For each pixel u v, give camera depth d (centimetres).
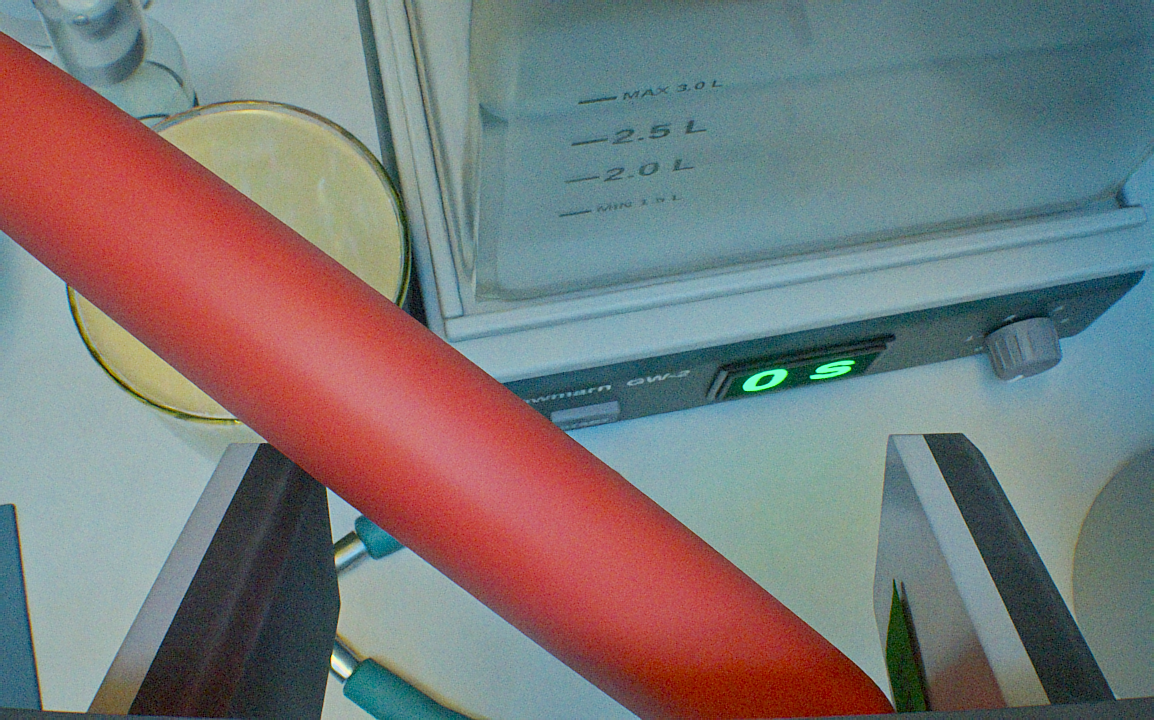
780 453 47.6
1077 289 43.3
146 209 11.4
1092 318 46.4
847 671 12.6
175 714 9.9
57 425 46.2
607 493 11.5
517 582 11.4
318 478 12.3
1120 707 7.9
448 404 11.2
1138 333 49.9
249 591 11.7
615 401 43.8
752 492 47.2
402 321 11.6
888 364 46.4
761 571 46.4
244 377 11.3
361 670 43.3
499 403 11.4
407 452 11.1
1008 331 44.6
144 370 34.9
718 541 46.6
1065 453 48.3
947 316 42.9
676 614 11.5
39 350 46.9
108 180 11.6
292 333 11.1
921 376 48.8
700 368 42.4
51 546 45.0
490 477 11.1
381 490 11.3
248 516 12.8
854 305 41.3
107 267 11.6
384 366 11.1
